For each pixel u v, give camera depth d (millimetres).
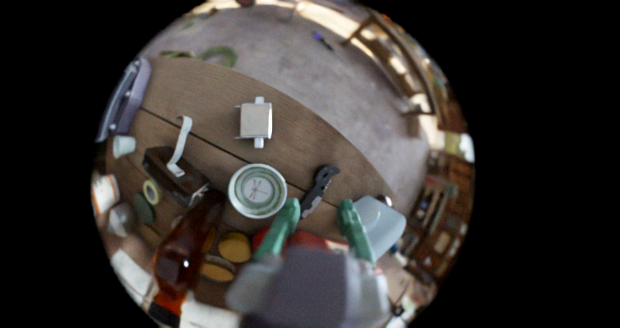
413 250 1620
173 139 153
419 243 1512
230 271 224
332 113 1043
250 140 185
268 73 830
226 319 150
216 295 219
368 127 1155
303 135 198
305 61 831
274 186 204
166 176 109
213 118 162
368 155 1259
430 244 1165
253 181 196
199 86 136
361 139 1181
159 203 176
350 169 234
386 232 152
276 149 197
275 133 189
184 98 136
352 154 226
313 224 257
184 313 93
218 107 158
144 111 111
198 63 117
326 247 230
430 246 1135
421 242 1487
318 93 962
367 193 266
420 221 1820
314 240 234
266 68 809
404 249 1244
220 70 135
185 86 128
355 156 228
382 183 271
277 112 179
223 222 216
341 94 994
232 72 142
